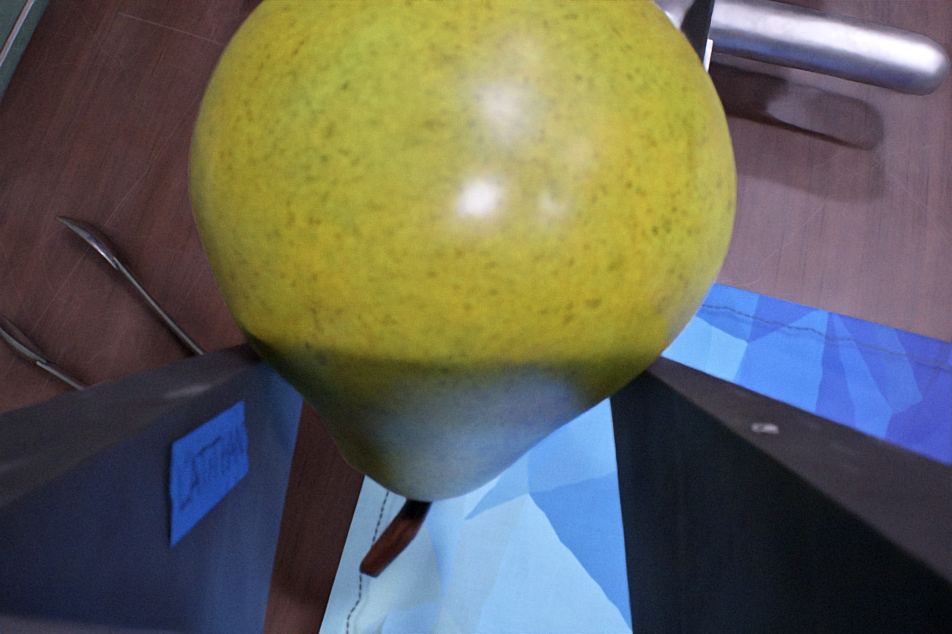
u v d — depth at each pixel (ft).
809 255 0.949
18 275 1.037
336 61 0.245
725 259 0.957
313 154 0.245
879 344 0.909
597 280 0.253
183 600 0.238
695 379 0.331
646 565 0.329
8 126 1.107
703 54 0.932
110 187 1.059
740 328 0.930
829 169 0.977
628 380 0.327
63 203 1.060
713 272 0.301
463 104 0.236
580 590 0.867
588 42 0.250
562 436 0.915
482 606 0.871
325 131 0.244
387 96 0.239
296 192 0.248
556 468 0.906
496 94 0.237
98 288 1.020
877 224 0.952
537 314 0.253
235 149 0.262
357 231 0.244
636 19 0.269
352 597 0.885
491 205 0.238
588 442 0.910
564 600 0.865
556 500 0.896
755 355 0.920
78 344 1.001
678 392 0.296
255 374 0.325
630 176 0.249
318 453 0.936
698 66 0.291
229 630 0.289
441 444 0.319
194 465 0.245
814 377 0.906
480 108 0.236
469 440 0.316
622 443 0.394
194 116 1.077
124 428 0.202
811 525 0.173
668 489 0.302
